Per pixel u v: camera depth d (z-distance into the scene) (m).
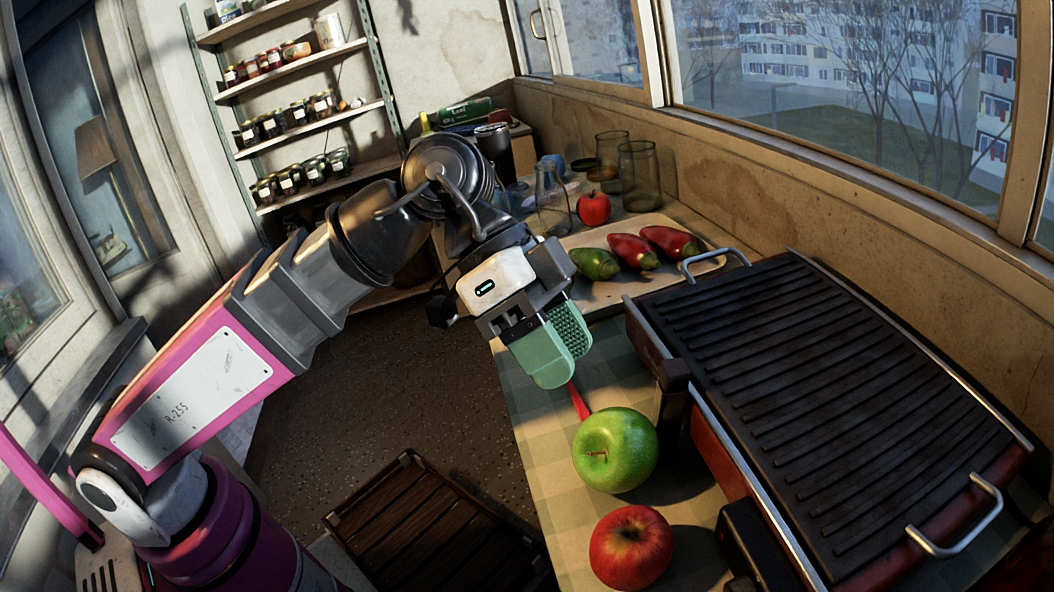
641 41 0.867
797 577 0.216
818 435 0.290
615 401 0.485
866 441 0.268
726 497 0.326
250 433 1.820
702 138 0.765
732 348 0.394
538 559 0.855
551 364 0.355
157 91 1.444
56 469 0.595
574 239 0.806
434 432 1.660
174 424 0.396
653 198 0.937
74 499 0.616
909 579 0.221
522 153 1.909
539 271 0.360
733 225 0.742
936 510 0.200
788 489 0.262
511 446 1.533
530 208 0.996
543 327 0.347
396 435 1.680
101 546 0.534
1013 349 0.252
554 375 0.357
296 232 0.407
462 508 1.051
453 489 1.105
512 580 0.820
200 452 0.594
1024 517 0.194
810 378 0.339
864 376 0.316
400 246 0.370
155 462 0.418
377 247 0.363
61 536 0.533
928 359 0.306
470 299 0.353
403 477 1.169
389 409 1.817
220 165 1.796
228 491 0.550
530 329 0.351
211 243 1.819
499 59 2.227
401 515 1.058
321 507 1.417
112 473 0.393
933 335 0.360
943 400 0.266
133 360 0.990
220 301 0.357
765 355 0.377
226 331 0.359
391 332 2.327
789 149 0.576
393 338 2.274
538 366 0.359
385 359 2.130
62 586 0.471
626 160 1.142
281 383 0.397
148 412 0.383
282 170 2.241
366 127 2.248
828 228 0.505
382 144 2.310
